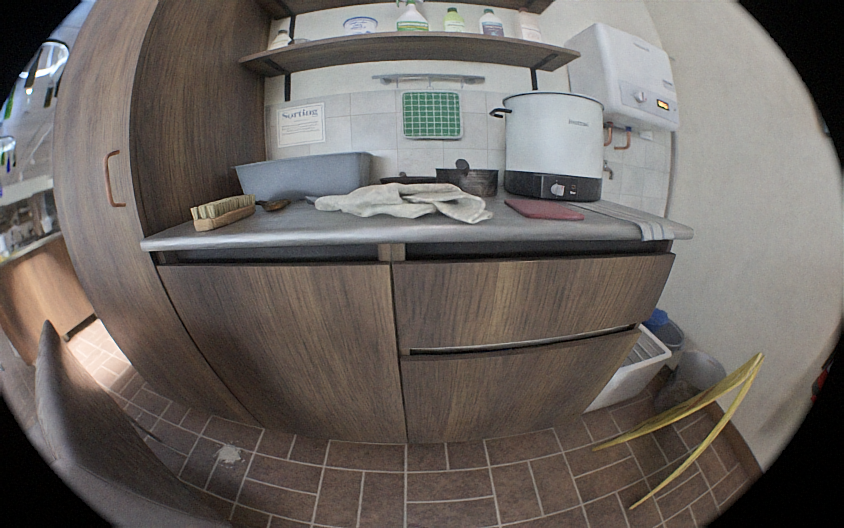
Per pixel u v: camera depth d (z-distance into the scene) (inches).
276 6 19.15
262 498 15.86
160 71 10.70
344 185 24.76
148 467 6.85
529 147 21.56
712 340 23.39
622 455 18.69
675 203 34.42
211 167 21.75
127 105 9.43
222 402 23.07
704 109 20.16
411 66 28.41
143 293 16.24
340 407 21.27
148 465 7.19
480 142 32.63
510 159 24.45
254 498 15.48
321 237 13.29
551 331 17.05
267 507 14.57
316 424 23.40
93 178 11.50
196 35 12.08
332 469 22.98
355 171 24.28
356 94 29.80
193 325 17.38
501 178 34.67
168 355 19.81
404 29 21.76
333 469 23.00
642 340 31.54
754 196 15.60
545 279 15.19
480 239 13.36
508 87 29.37
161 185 15.32
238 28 17.32
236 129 24.78
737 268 20.27
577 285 15.42
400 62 28.13
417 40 21.43
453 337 17.03
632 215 15.86
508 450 25.32
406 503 18.09
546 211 14.88
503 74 28.51
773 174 10.69
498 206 18.32
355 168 24.11
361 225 13.49
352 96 29.91
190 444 21.10
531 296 15.70
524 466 22.06
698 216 28.89
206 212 14.12
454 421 22.40
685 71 19.56
